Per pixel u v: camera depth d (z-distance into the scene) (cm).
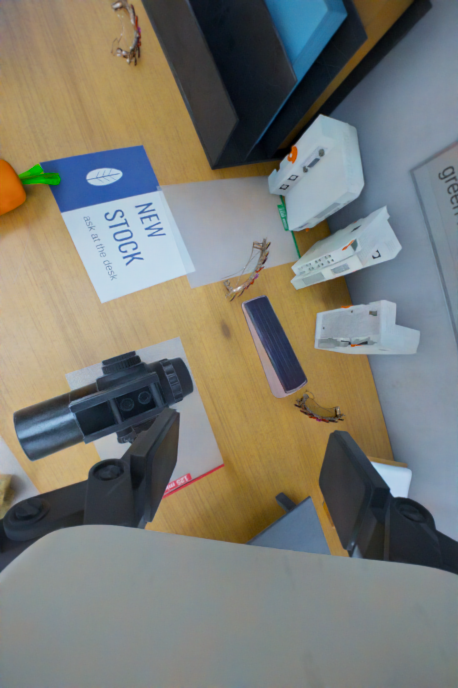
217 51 23.4
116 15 23.0
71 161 21.9
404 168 23.6
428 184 22.5
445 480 32.9
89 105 22.4
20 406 20.7
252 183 29.4
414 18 15.8
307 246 32.6
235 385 28.6
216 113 22.5
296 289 31.8
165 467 10.1
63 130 21.6
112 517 5.9
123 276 23.8
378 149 24.9
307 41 17.3
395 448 38.8
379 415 38.2
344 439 10.5
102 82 22.8
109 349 23.5
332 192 23.9
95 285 22.9
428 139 21.0
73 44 21.6
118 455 23.9
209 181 27.3
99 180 22.8
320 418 32.5
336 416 33.5
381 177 25.8
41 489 21.3
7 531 5.7
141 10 24.0
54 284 21.7
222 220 27.9
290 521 26.3
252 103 23.0
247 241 29.1
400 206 25.4
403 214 25.5
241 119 25.1
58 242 21.8
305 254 31.4
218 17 21.3
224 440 28.2
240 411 28.9
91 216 22.7
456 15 15.8
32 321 21.1
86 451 22.8
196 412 26.9
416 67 19.2
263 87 21.2
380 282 30.9
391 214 26.6
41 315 21.3
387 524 6.8
